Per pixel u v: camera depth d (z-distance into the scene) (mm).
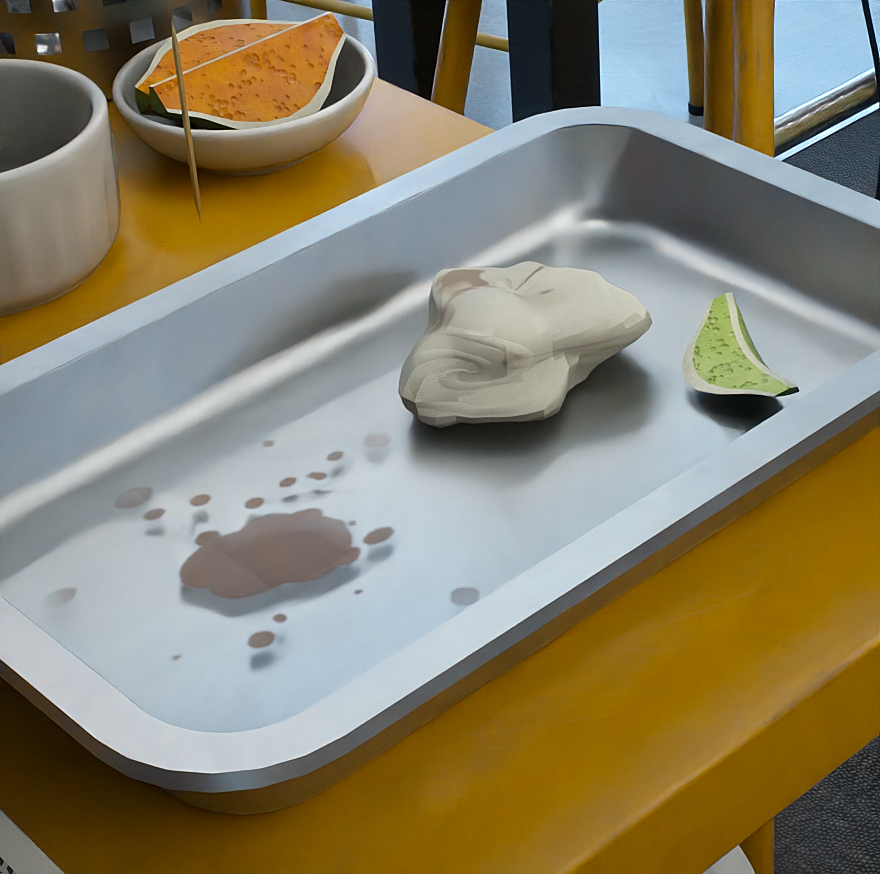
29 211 592
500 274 564
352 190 660
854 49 2708
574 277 559
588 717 462
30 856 435
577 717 462
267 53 673
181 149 652
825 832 1611
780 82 2643
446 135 687
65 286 612
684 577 499
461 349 542
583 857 429
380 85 719
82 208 604
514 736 458
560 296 556
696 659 475
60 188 596
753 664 473
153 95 653
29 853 435
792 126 2045
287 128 647
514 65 1682
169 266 628
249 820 442
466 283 561
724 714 460
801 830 1614
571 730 459
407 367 547
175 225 648
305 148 657
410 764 453
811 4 2825
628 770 448
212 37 686
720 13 1483
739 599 491
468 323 544
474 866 428
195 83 658
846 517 514
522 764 451
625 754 452
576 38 1655
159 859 434
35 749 462
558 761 451
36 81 643
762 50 1141
